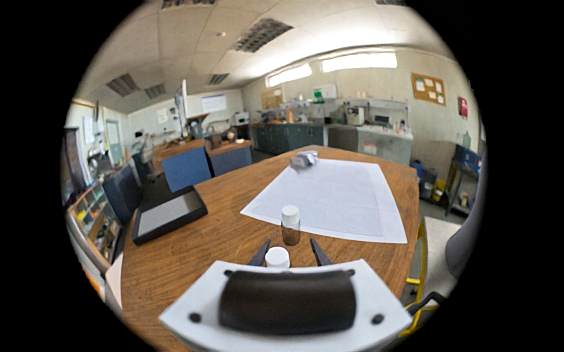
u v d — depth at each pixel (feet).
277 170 2.155
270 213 1.244
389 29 1.793
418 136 4.272
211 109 15.221
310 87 8.949
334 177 1.734
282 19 3.153
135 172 8.067
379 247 0.676
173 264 0.683
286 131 10.031
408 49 2.257
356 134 7.638
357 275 0.172
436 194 3.276
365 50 4.519
